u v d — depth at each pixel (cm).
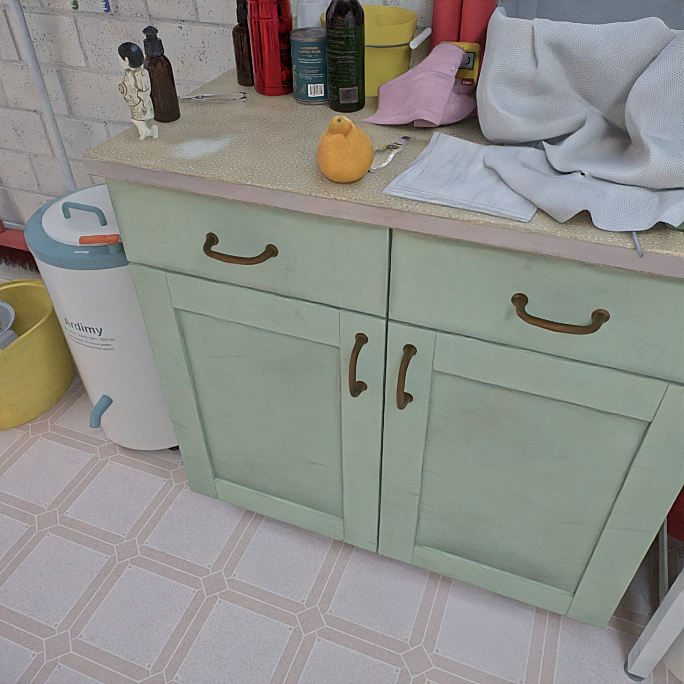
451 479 103.6
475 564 115.0
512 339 80.8
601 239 66.5
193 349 107.6
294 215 81.5
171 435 152.2
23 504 146.0
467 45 99.4
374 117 94.6
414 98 87.8
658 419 80.1
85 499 146.9
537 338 79.3
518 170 74.9
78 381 178.8
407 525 114.9
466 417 93.6
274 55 99.1
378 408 98.3
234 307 96.3
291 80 103.0
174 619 124.2
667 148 67.7
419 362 89.2
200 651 119.3
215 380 110.7
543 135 78.4
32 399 163.9
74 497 147.4
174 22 129.0
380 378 94.1
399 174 78.2
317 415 106.2
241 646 119.9
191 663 117.6
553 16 95.2
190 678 115.5
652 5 90.4
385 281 82.6
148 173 83.3
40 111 156.9
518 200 72.5
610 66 73.6
